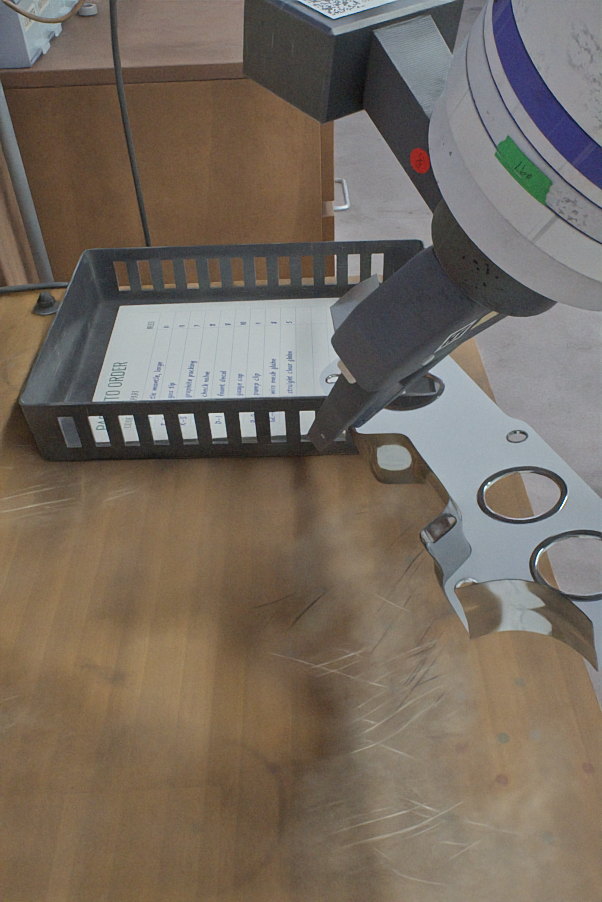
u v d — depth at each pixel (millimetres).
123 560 594
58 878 430
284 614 553
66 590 575
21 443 697
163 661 528
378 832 442
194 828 447
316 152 998
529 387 1950
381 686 510
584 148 190
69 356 752
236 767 473
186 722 495
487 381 741
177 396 722
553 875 423
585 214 202
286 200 1038
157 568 587
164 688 513
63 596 571
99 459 674
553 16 183
